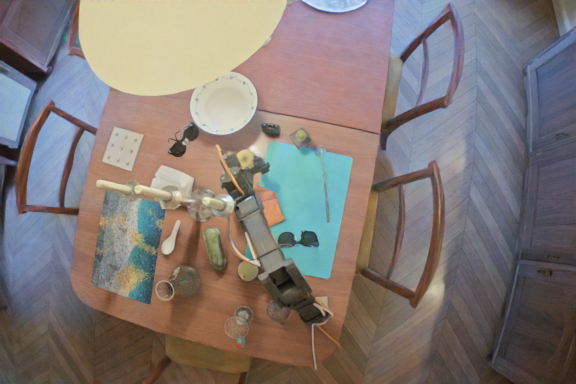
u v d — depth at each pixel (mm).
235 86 1117
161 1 410
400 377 1828
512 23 2032
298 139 1119
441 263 1888
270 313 1143
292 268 756
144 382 1168
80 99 1998
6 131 1718
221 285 1152
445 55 2001
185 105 1208
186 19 436
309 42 1226
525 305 1583
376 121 1197
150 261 1160
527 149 1944
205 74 516
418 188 1927
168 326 1139
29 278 1893
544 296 1431
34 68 1871
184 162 1190
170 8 420
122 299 1148
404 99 1974
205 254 1162
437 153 1944
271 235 836
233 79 1106
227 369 1409
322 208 1169
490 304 1860
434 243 982
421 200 1921
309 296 830
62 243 1914
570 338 1114
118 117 1208
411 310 1866
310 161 1183
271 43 1227
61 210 1243
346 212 1170
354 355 1846
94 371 1837
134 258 1161
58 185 1948
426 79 1279
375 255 1897
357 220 1168
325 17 1236
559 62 1506
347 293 1146
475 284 1873
